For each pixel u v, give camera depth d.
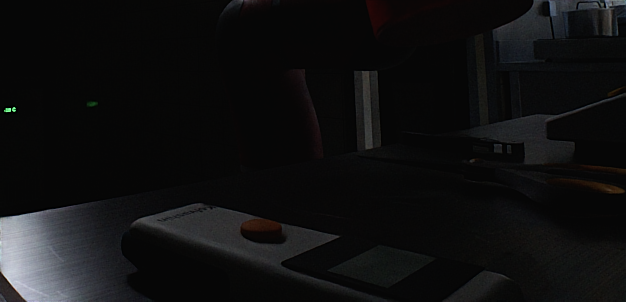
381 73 5.650
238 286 0.210
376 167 0.475
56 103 3.665
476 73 2.611
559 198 0.329
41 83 3.702
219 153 2.369
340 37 0.762
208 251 0.225
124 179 2.967
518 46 2.665
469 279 0.180
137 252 0.252
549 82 2.403
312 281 0.190
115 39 3.087
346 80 1.868
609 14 2.320
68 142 3.509
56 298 0.232
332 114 1.911
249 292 0.206
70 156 3.481
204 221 0.256
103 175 3.146
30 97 3.655
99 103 3.207
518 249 0.270
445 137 0.536
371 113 1.883
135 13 2.932
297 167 0.486
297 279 0.194
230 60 0.885
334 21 0.764
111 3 3.135
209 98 2.434
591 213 0.321
